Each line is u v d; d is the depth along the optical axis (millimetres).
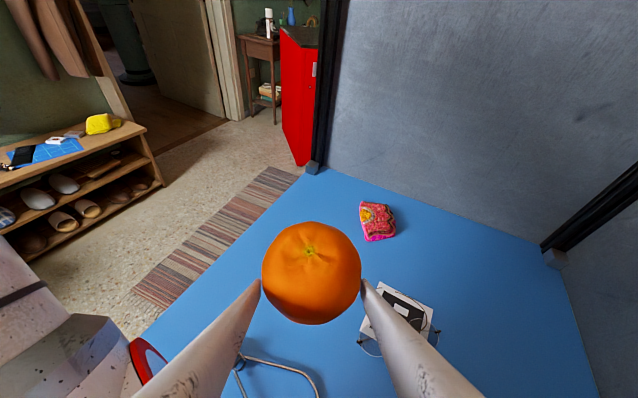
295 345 344
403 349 84
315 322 132
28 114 1181
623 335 336
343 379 320
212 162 1950
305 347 343
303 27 1896
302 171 1982
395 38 437
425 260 477
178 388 64
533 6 342
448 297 423
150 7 2147
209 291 389
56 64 1204
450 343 367
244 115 2555
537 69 378
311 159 656
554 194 469
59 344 113
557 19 340
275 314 373
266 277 138
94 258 1240
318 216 537
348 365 332
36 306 119
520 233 545
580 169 428
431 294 424
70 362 109
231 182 1790
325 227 147
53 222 1243
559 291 455
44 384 99
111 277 1176
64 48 1103
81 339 120
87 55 1214
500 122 440
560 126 406
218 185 1751
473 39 391
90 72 1274
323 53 485
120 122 1376
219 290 392
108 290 1129
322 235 141
